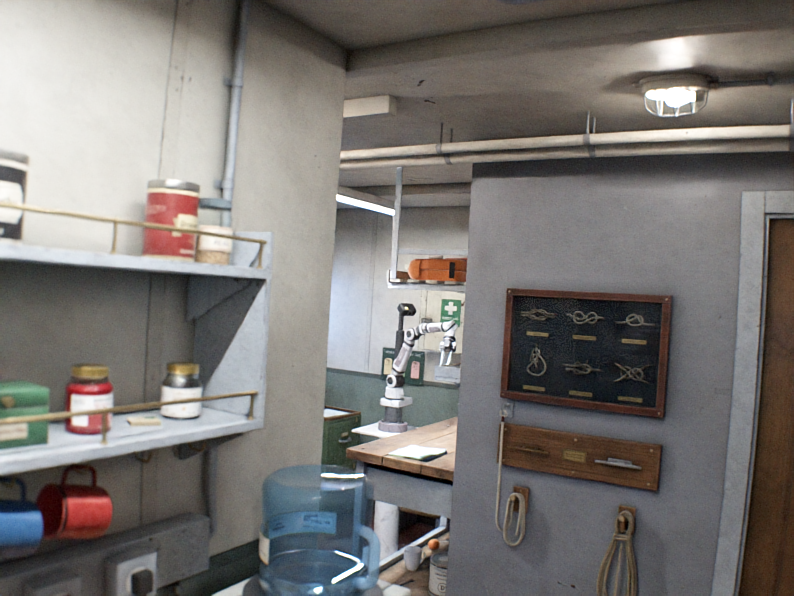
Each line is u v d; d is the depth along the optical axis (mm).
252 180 1417
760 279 2049
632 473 2201
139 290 1173
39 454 823
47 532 892
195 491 1302
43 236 1004
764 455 2051
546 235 2446
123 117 1124
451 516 2582
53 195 1016
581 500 2320
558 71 1754
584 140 2088
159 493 1222
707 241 2150
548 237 2442
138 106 1150
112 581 1031
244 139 1389
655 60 1608
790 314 2038
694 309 2161
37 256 809
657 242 2236
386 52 1639
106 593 1039
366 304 4858
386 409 3712
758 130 1817
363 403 4826
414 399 4608
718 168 2141
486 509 2507
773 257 2074
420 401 4583
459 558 2553
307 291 1597
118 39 1102
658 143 2029
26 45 954
